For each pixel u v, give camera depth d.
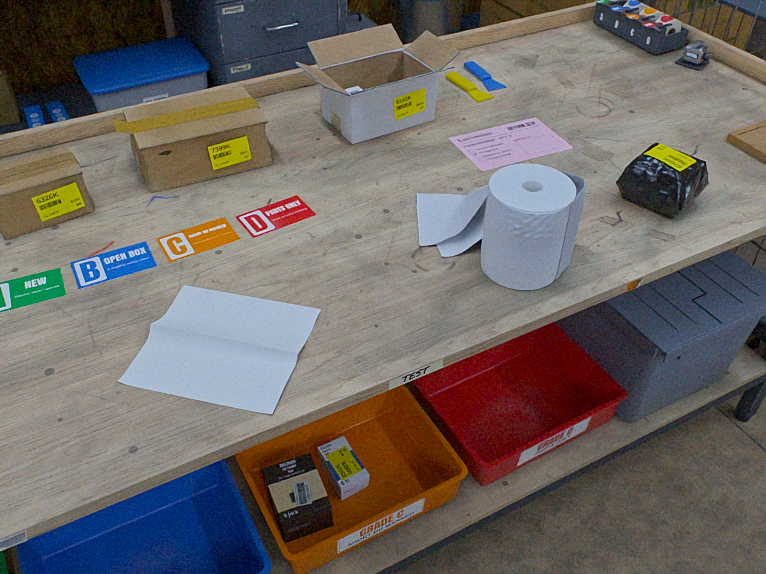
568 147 1.529
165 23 3.228
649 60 1.843
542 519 1.853
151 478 0.932
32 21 2.985
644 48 1.879
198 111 1.431
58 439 0.971
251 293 1.187
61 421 0.993
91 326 1.129
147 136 1.361
